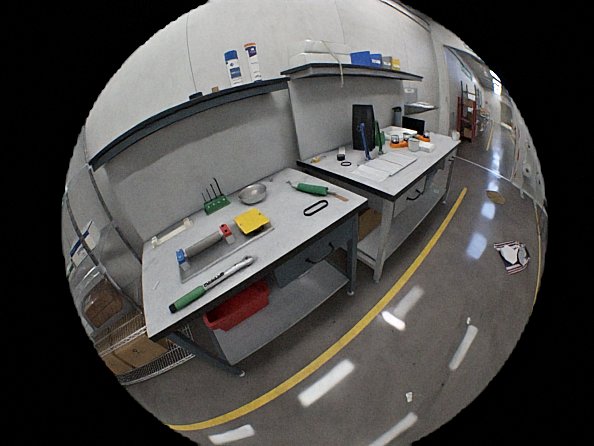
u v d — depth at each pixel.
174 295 0.561
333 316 1.190
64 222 0.406
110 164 0.574
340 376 0.877
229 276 0.606
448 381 0.652
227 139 0.929
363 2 0.876
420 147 1.230
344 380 0.854
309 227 0.741
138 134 0.521
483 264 1.192
